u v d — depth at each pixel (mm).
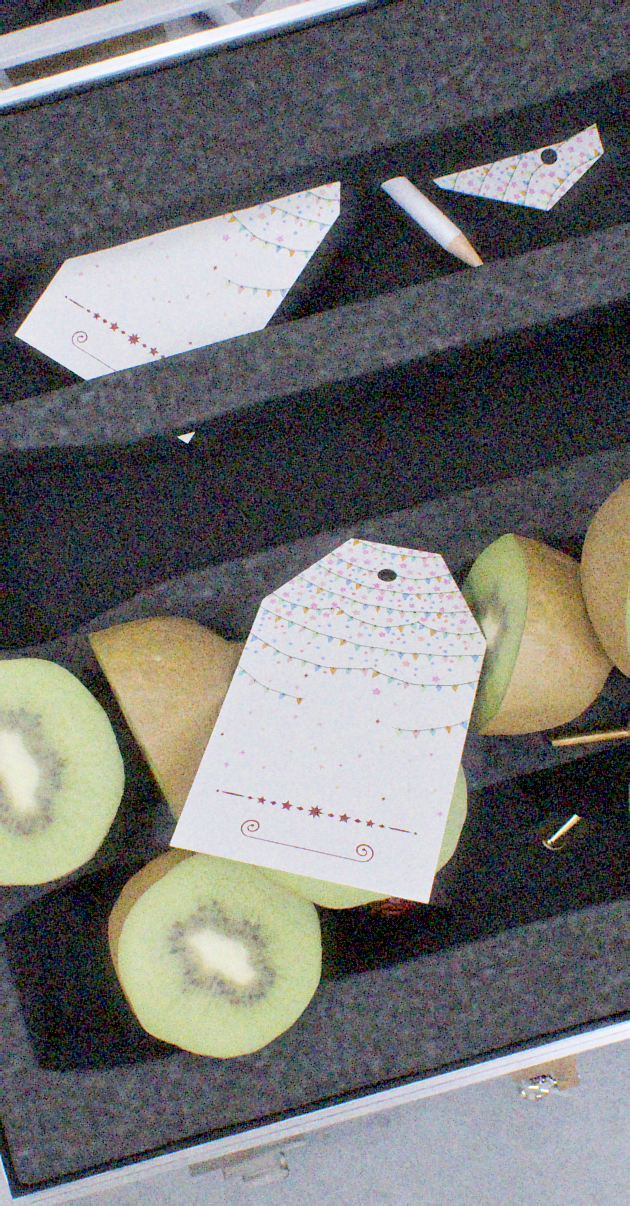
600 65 411
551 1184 456
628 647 337
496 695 367
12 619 454
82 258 429
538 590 359
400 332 410
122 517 455
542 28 411
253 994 387
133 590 454
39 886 405
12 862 375
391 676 372
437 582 395
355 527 408
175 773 364
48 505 455
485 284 409
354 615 387
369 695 368
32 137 412
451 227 439
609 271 409
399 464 454
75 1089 403
